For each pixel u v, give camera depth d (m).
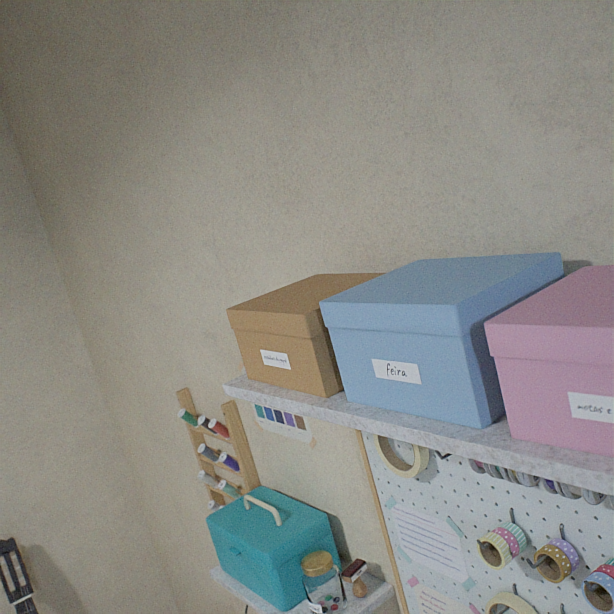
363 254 0.999
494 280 0.654
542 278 0.679
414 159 0.857
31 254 2.236
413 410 0.706
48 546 2.286
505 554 0.856
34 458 2.254
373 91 0.873
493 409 0.643
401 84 0.832
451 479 0.973
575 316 0.535
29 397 2.241
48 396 2.276
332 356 0.829
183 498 2.054
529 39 0.681
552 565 0.841
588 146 0.670
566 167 0.696
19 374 2.222
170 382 1.810
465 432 0.638
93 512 2.372
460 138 0.789
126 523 2.441
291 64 0.984
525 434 0.589
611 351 0.496
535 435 0.581
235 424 1.522
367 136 0.910
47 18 1.643
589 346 0.509
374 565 1.278
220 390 1.570
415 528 1.086
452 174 0.816
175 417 1.871
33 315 2.244
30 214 2.232
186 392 1.715
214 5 1.084
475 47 0.733
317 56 0.934
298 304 0.867
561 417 0.554
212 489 1.739
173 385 1.800
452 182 0.821
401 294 0.700
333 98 0.937
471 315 0.619
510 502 0.892
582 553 0.822
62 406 2.303
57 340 2.290
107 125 1.574
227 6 1.058
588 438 0.540
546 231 0.740
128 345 1.982
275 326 0.866
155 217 1.534
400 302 0.668
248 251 1.258
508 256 0.741
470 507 0.960
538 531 0.869
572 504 0.809
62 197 2.007
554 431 0.564
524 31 0.682
